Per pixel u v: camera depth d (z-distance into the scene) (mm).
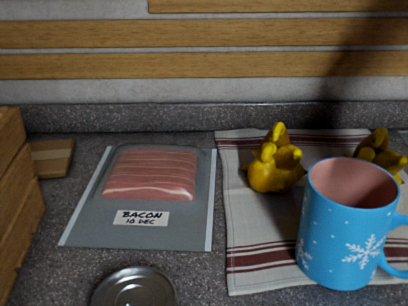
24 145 523
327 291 458
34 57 710
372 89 756
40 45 699
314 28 691
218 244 522
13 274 471
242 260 495
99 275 479
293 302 445
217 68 726
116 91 750
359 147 604
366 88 754
